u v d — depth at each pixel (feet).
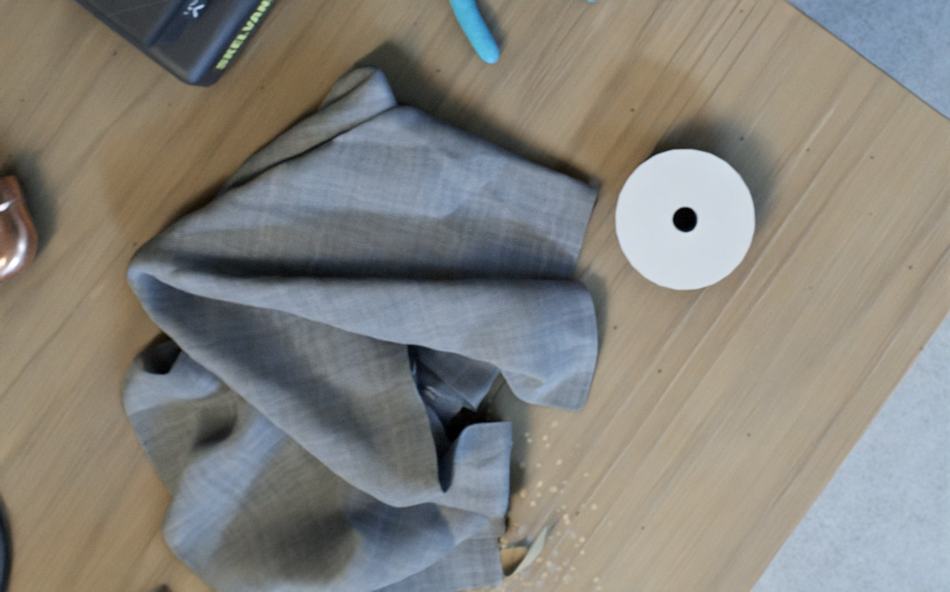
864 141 2.087
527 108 2.088
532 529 2.064
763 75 2.091
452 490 2.011
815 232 2.082
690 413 2.071
